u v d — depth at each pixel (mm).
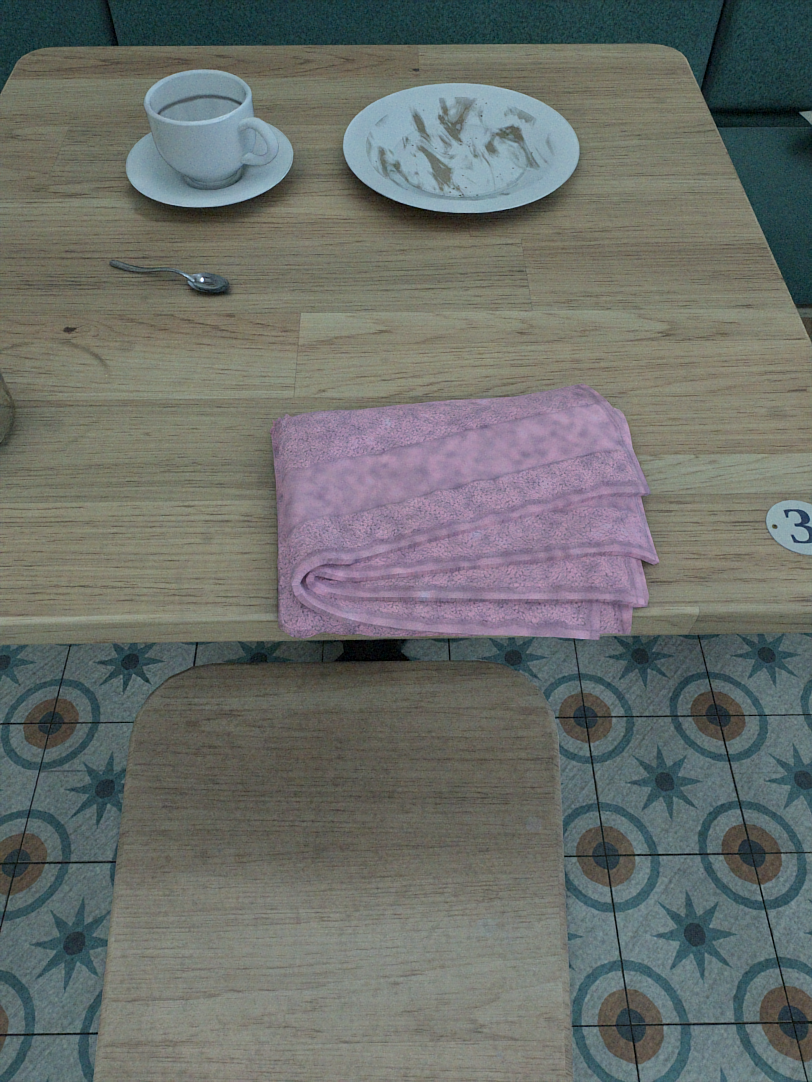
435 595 457
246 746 734
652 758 1202
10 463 543
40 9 1166
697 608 482
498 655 1297
